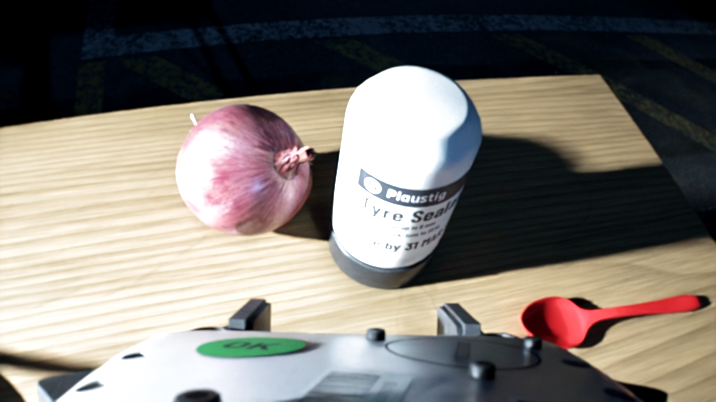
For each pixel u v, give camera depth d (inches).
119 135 14.76
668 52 77.88
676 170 61.83
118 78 58.29
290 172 11.54
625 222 15.37
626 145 17.41
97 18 64.28
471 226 14.50
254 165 11.18
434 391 2.88
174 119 15.37
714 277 14.63
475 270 13.70
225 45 63.72
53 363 10.83
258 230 12.05
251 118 11.61
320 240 13.62
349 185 10.81
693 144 65.35
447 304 7.52
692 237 15.42
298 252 13.33
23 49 59.51
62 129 14.63
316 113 16.23
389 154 9.45
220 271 12.74
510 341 4.61
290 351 3.77
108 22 64.00
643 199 16.04
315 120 16.05
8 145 14.05
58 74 57.62
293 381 3.00
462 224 14.50
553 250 14.40
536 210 15.15
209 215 11.57
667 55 77.28
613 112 18.35
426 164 9.45
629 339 13.07
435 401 2.72
